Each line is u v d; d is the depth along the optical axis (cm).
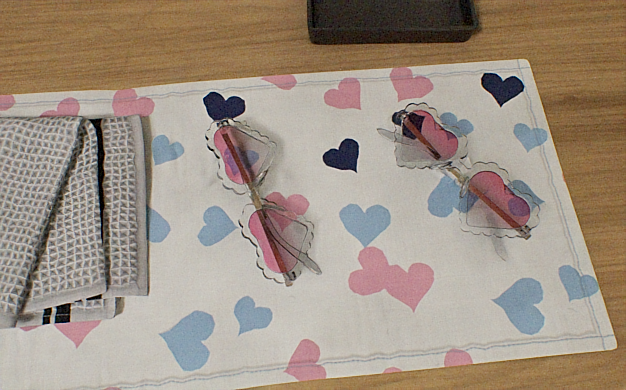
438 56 44.2
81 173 37.7
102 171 38.6
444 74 43.4
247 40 44.9
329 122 41.6
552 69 43.7
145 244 37.2
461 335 35.1
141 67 43.8
